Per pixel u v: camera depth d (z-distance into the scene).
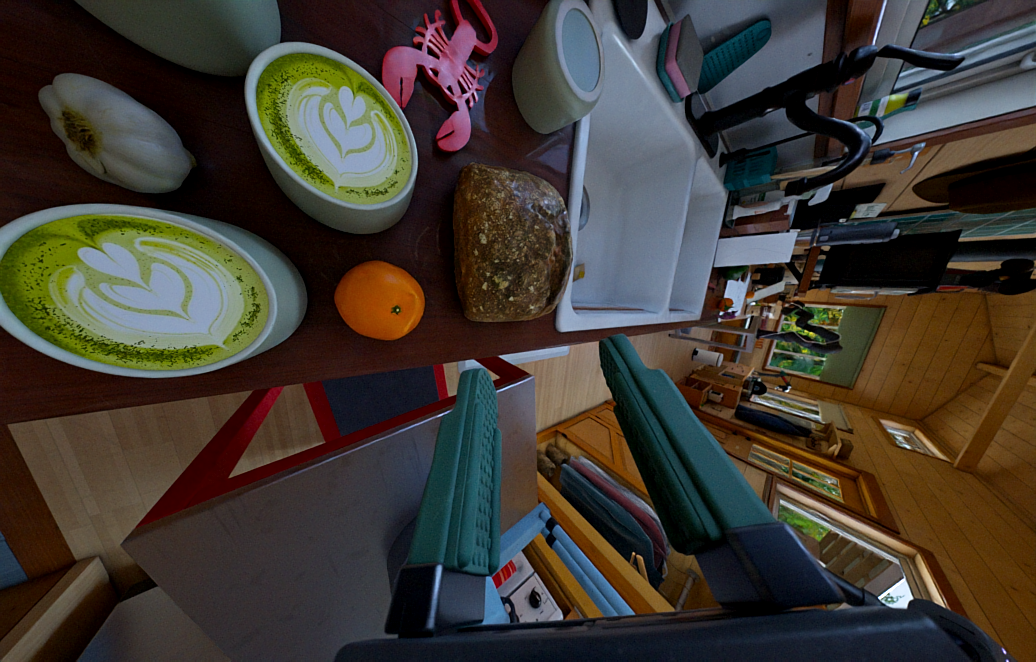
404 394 0.823
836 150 0.614
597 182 0.633
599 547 1.023
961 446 2.836
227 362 0.117
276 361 0.178
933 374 3.578
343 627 0.314
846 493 2.234
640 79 0.376
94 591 0.621
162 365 0.105
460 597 0.054
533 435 0.486
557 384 1.884
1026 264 0.840
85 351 0.091
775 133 0.633
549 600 0.739
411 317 0.196
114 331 0.095
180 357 0.108
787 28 0.388
